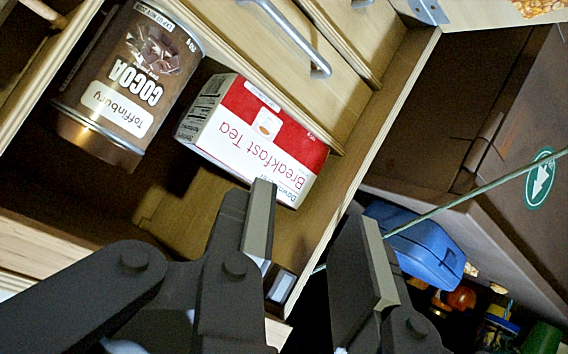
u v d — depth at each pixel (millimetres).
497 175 573
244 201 112
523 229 665
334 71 428
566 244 788
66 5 292
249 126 385
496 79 592
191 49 343
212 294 74
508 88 577
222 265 81
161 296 76
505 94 576
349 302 105
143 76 321
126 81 316
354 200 812
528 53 582
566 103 655
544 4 336
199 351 60
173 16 324
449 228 617
